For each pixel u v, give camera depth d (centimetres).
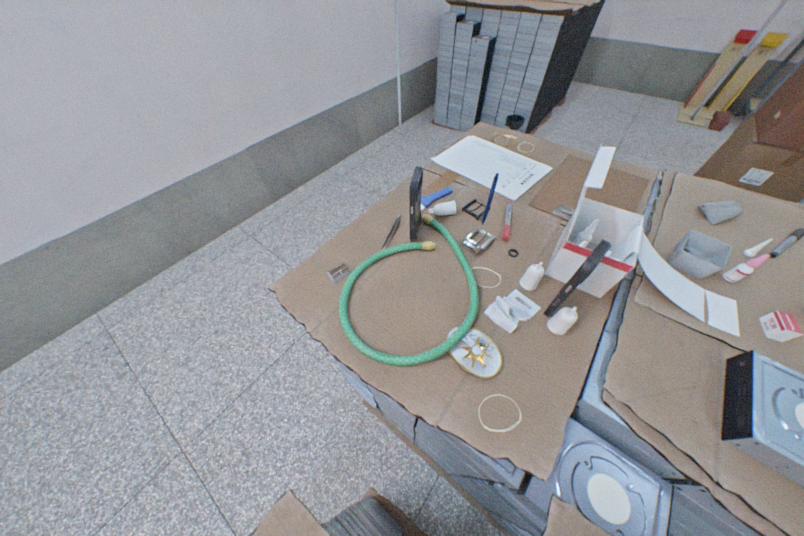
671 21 297.4
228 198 197.0
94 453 121.2
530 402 40.9
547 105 294.8
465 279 55.2
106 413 131.3
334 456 118.3
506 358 45.1
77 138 128.1
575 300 51.6
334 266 58.3
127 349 151.3
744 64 281.3
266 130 195.8
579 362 44.5
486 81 260.6
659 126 294.1
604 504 37.1
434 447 72.0
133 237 163.2
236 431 125.1
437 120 308.2
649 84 337.9
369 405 129.9
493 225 64.8
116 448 122.2
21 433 126.9
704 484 34.6
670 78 324.1
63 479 115.7
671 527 51.0
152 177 157.1
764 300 49.2
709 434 37.4
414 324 49.2
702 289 51.0
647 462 42.0
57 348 152.7
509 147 86.8
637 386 41.4
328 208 222.6
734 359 41.9
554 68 247.7
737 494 33.6
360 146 278.0
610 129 292.7
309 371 141.2
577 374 43.3
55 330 154.8
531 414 39.9
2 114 109.6
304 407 130.7
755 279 52.1
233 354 147.9
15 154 116.6
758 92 287.2
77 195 136.9
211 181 182.6
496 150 85.2
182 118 155.1
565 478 39.2
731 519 37.4
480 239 61.3
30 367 146.3
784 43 264.6
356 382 92.4
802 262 54.4
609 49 339.7
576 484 38.5
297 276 56.9
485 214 61.7
